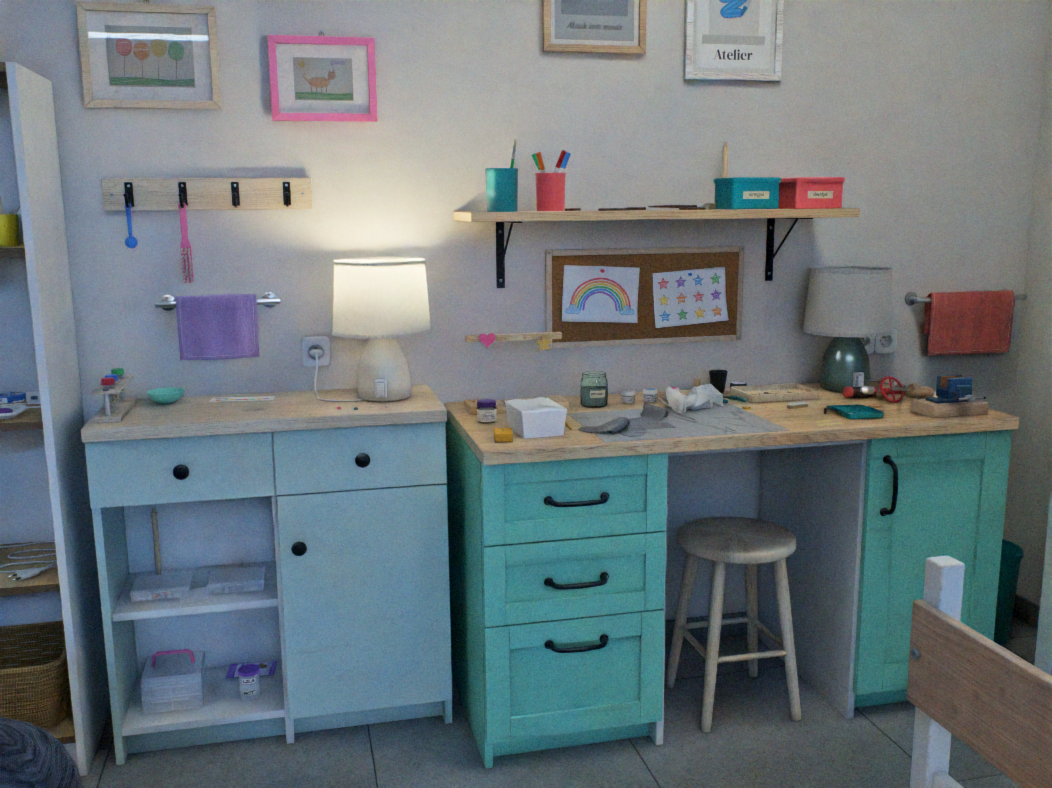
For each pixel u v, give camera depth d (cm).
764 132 269.8
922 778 122.5
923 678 118.9
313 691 235.5
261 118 240.0
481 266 258.8
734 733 241.3
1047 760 100.1
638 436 221.1
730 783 220.6
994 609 249.4
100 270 238.0
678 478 282.9
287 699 236.4
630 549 223.3
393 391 236.5
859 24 270.3
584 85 256.3
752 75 263.9
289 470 224.6
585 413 245.8
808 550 262.0
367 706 239.3
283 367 252.0
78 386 237.8
